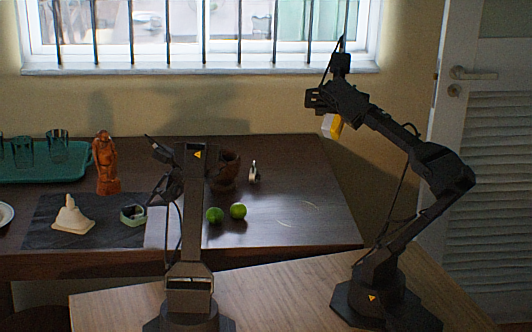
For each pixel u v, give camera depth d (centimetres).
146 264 206.7
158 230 209.5
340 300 179.5
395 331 164.3
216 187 230.0
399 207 293.1
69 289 293.9
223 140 265.1
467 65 245.5
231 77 262.4
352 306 177.1
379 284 173.2
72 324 180.2
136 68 254.5
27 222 211.2
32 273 204.2
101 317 172.5
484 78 242.3
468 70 246.3
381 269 173.0
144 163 246.9
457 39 241.0
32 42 255.3
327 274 190.8
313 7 256.1
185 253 161.3
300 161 251.7
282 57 266.2
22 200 222.3
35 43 255.5
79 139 262.2
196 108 266.1
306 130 274.4
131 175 238.9
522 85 251.5
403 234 164.3
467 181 152.8
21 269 203.3
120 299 178.8
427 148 155.5
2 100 257.4
